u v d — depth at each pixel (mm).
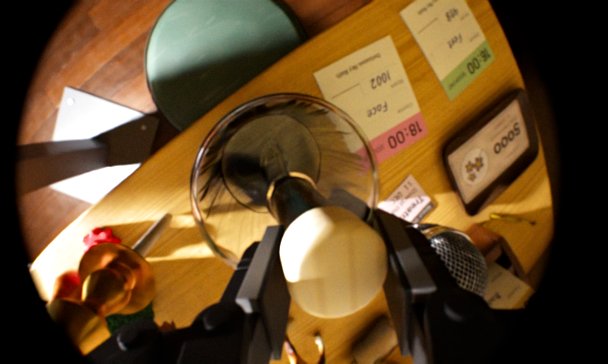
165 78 444
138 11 851
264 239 77
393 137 273
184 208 251
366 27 248
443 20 258
